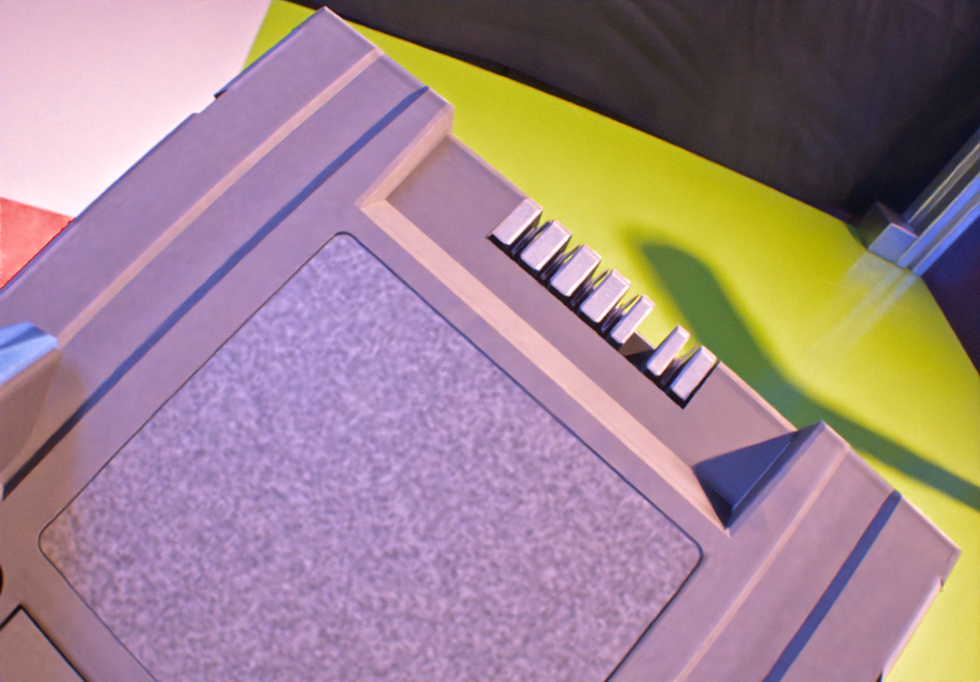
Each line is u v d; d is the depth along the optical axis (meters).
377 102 0.089
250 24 0.511
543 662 0.072
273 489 0.075
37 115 0.369
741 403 0.086
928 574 0.076
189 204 0.083
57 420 0.076
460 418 0.079
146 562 0.072
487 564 0.074
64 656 0.069
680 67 0.617
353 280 0.082
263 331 0.080
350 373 0.079
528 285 0.088
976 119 0.657
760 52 0.598
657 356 0.087
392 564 0.074
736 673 0.073
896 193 0.723
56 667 0.068
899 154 0.693
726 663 0.073
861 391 0.521
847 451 0.081
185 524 0.074
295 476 0.076
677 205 0.584
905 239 0.689
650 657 0.073
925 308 0.674
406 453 0.077
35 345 0.070
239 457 0.076
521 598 0.074
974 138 0.644
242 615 0.071
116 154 0.374
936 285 0.997
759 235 0.613
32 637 0.069
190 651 0.070
